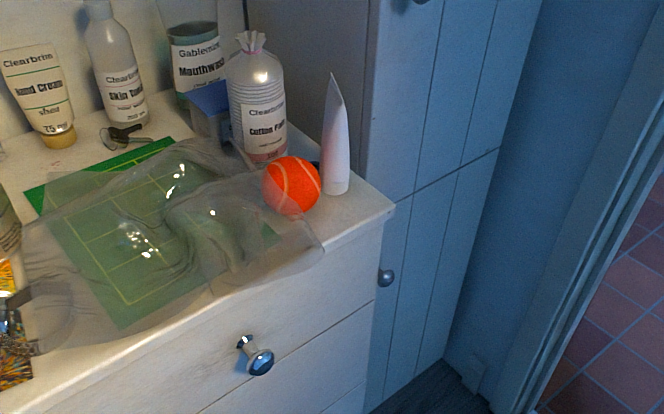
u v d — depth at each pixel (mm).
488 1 696
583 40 783
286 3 721
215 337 552
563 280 973
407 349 1188
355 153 735
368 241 636
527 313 1083
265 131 597
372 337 1039
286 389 711
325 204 613
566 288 977
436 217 933
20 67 622
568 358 1444
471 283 1210
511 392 1233
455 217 979
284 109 605
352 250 625
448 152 839
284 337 636
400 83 676
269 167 571
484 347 1270
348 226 587
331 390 802
